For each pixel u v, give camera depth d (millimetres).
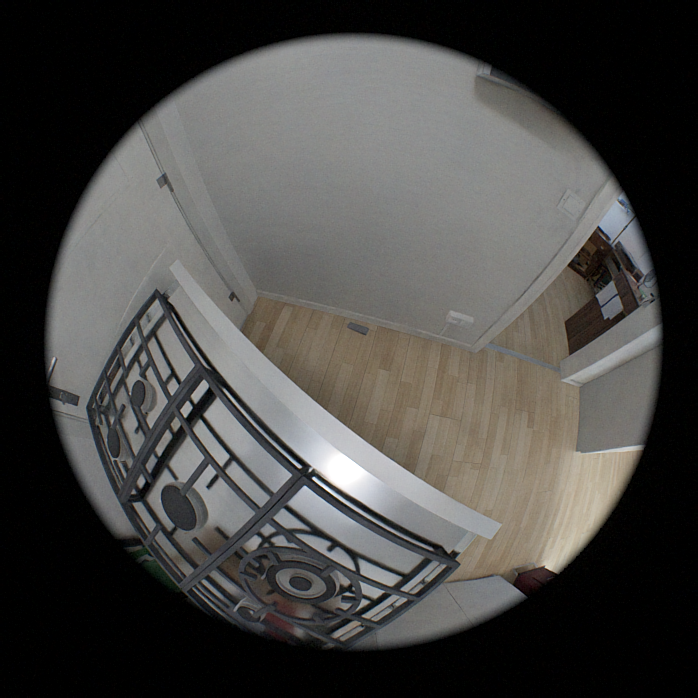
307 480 271
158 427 283
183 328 420
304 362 1295
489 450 1070
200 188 643
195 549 219
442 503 245
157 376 323
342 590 213
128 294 494
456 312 1046
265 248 1016
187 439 325
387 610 183
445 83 210
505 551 730
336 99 325
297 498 299
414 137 400
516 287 750
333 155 515
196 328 420
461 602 422
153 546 171
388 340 1350
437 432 1133
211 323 357
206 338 410
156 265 595
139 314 389
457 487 994
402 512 289
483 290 850
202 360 391
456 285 889
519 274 686
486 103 217
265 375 322
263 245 997
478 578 658
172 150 381
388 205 651
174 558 191
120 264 415
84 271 264
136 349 398
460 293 923
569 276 1692
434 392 1224
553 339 1358
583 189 255
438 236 701
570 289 1606
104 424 302
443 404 1195
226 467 312
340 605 192
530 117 187
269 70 216
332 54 181
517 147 289
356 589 186
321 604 192
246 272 1260
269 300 1465
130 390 353
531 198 405
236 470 312
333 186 629
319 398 1214
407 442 1116
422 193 568
